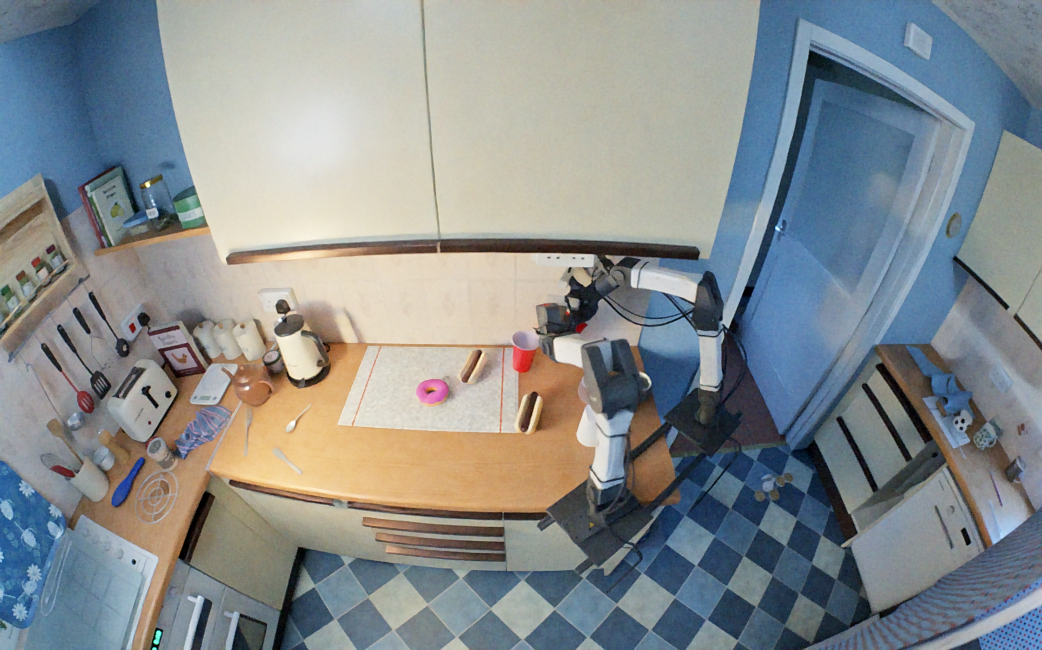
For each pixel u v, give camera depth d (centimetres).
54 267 64.4
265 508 113.2
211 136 58.9
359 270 117.2
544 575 153.4
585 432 102.4
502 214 74.0
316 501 96.1
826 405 168.1
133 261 106.1
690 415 109.1
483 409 115.1
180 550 72.9
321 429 107.6
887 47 57.7
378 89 57.2
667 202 71.1
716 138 61.4
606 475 74.8
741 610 129.9
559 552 124.2
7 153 37.0
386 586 146.3
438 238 77.5
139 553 65.0
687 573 148.7
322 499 96.5
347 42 50.9
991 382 90.1
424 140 64.0
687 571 149.5
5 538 32.4
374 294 123.5
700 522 168.6
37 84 39.3
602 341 73.6
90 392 84.1
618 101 58.7
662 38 50.3
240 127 58.7
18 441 48.4
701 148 63.1
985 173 70.9
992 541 51.0
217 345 129.7
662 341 136.8
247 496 107.7
